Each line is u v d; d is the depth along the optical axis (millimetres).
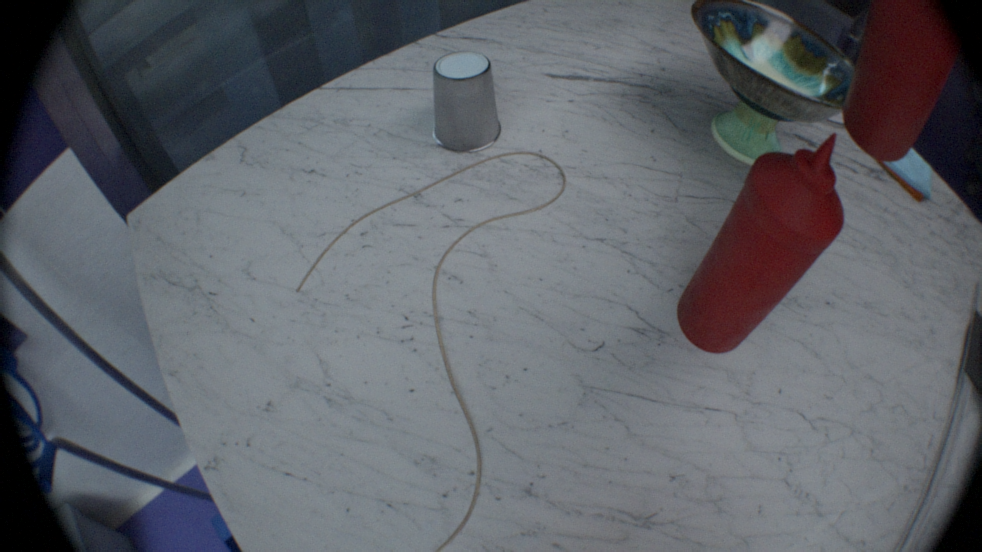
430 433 364
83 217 523
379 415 372
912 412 344
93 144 470
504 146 544
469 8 2541
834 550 281
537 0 781
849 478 318
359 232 476
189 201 510
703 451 350
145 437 920
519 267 452
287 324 417
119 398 785
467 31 707
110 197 548
